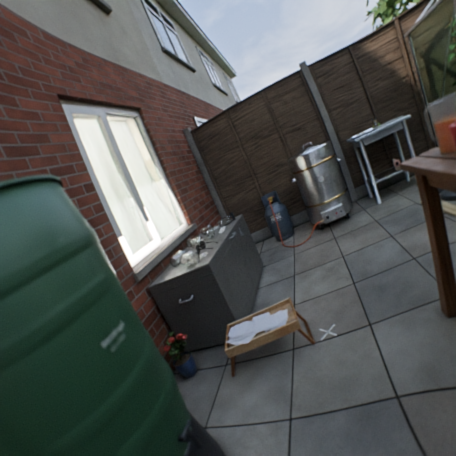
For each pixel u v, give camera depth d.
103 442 0.538
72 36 1.836
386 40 2.574
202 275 1.661
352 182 3.157
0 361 0.451
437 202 0.879
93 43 2.088
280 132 3.233
